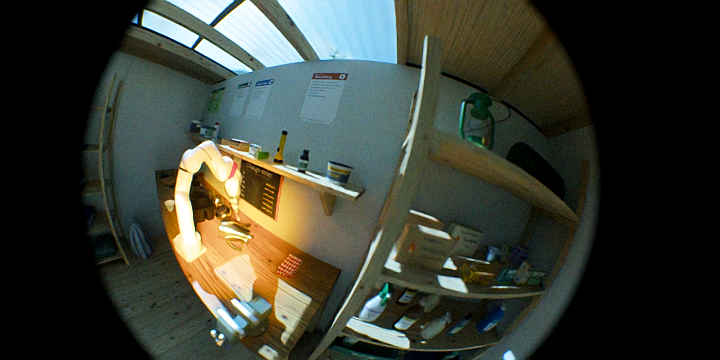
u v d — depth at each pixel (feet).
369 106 2.025
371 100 2.006
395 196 0.893
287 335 0.947
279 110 2.564
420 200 1.898
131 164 1.443
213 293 1.015
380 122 1.997
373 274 0.975
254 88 2.806
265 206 2.813
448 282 0.879
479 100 0.933
